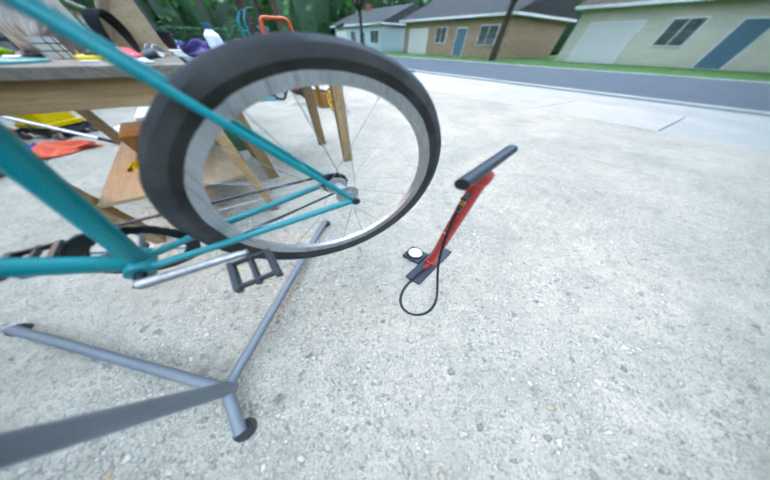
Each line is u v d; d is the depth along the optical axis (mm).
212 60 223
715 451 465
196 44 933
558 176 1455
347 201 460
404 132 2131
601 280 805
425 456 452
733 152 1863
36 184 226
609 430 488
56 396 517
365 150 1752
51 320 656
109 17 667
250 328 648
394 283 779
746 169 1596
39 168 222
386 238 960
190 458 444
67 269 306
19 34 619
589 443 471
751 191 1343
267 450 455
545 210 1147
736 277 827
